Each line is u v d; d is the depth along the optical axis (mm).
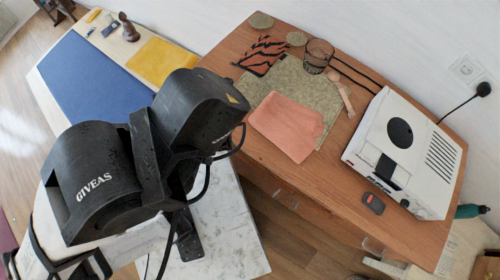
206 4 921
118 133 157
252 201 1259
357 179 513
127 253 283
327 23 635
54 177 110
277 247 1155
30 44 1991
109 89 1341
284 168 529
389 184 439
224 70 641
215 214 558
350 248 1132
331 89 608
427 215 404
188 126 133
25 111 1549
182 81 129
